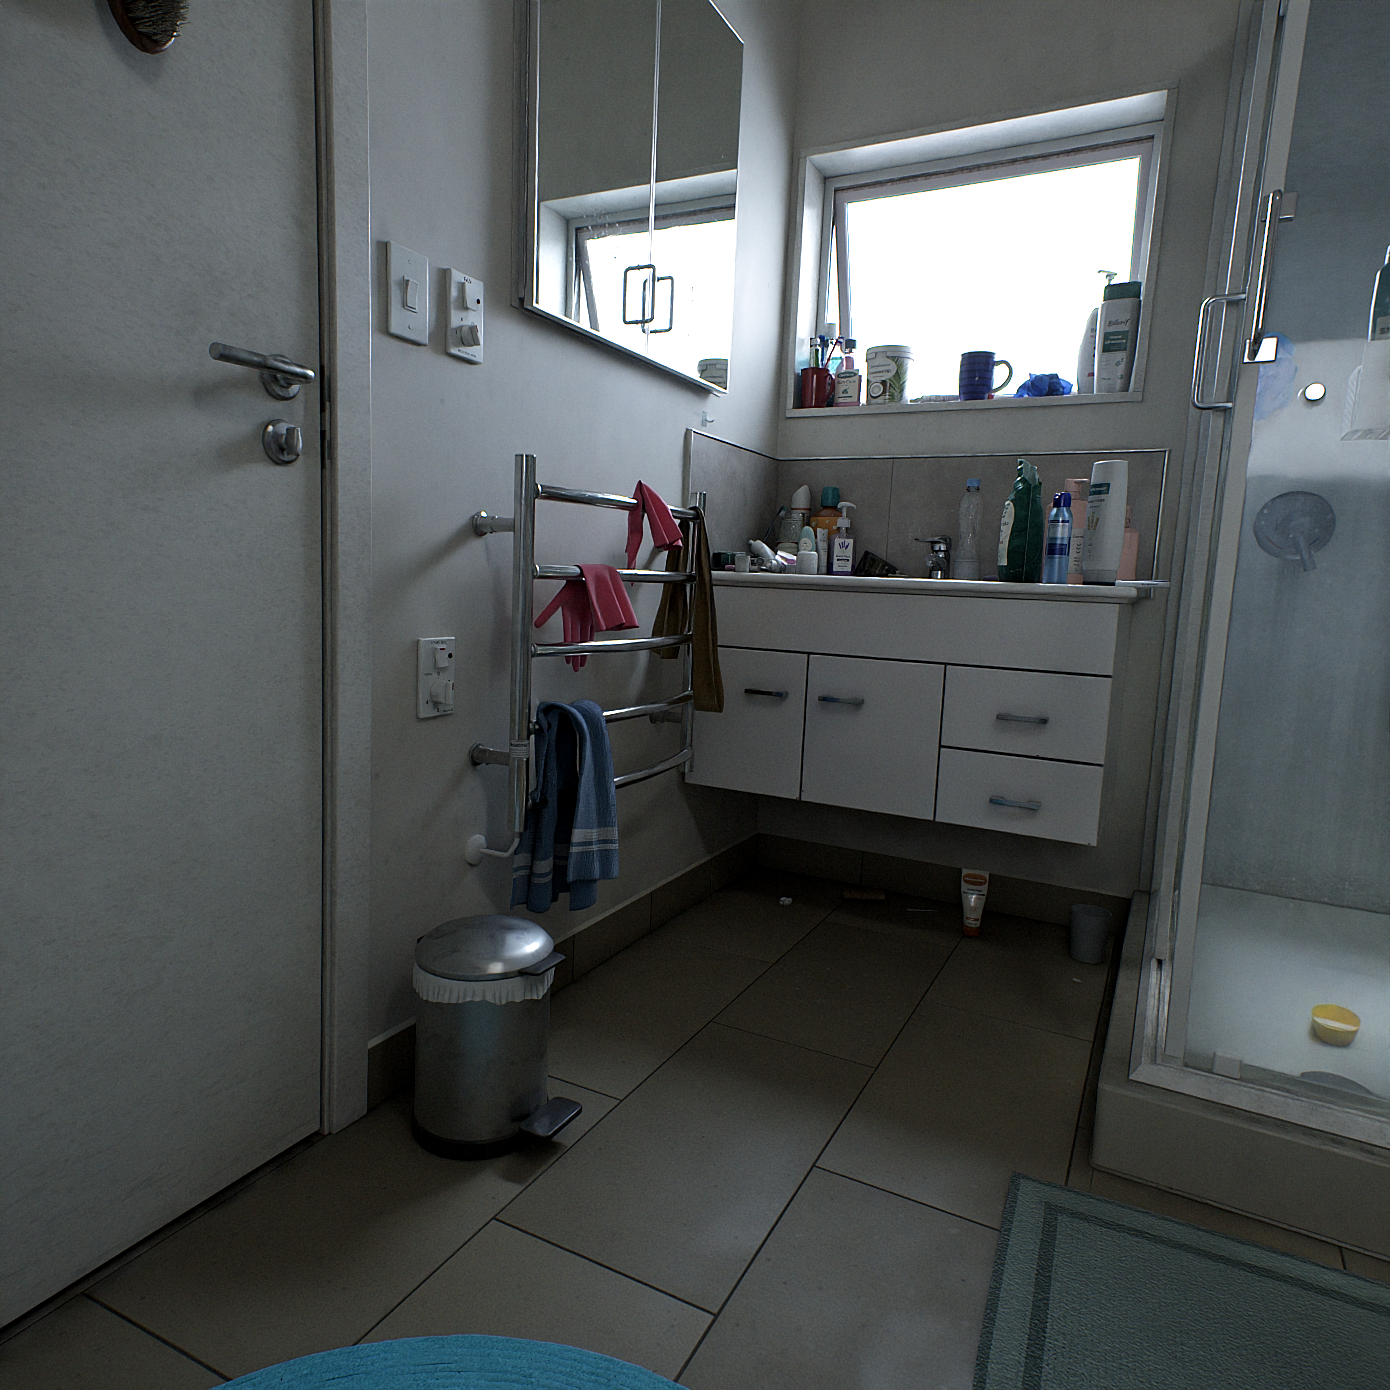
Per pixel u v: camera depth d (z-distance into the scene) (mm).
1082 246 2344
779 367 2478
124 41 973
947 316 2542
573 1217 1181
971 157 2354
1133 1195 1280
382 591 1327
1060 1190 1267
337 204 1191
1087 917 2042
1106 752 1808
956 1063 1599
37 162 912
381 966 1394
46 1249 1015
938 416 2317
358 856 1317
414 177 1314
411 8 1287
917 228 2487
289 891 1240
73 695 979
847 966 1976
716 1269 1105
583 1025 1671
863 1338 1018
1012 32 2178
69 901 996
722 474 2217
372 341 1273
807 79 2397
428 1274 1082
